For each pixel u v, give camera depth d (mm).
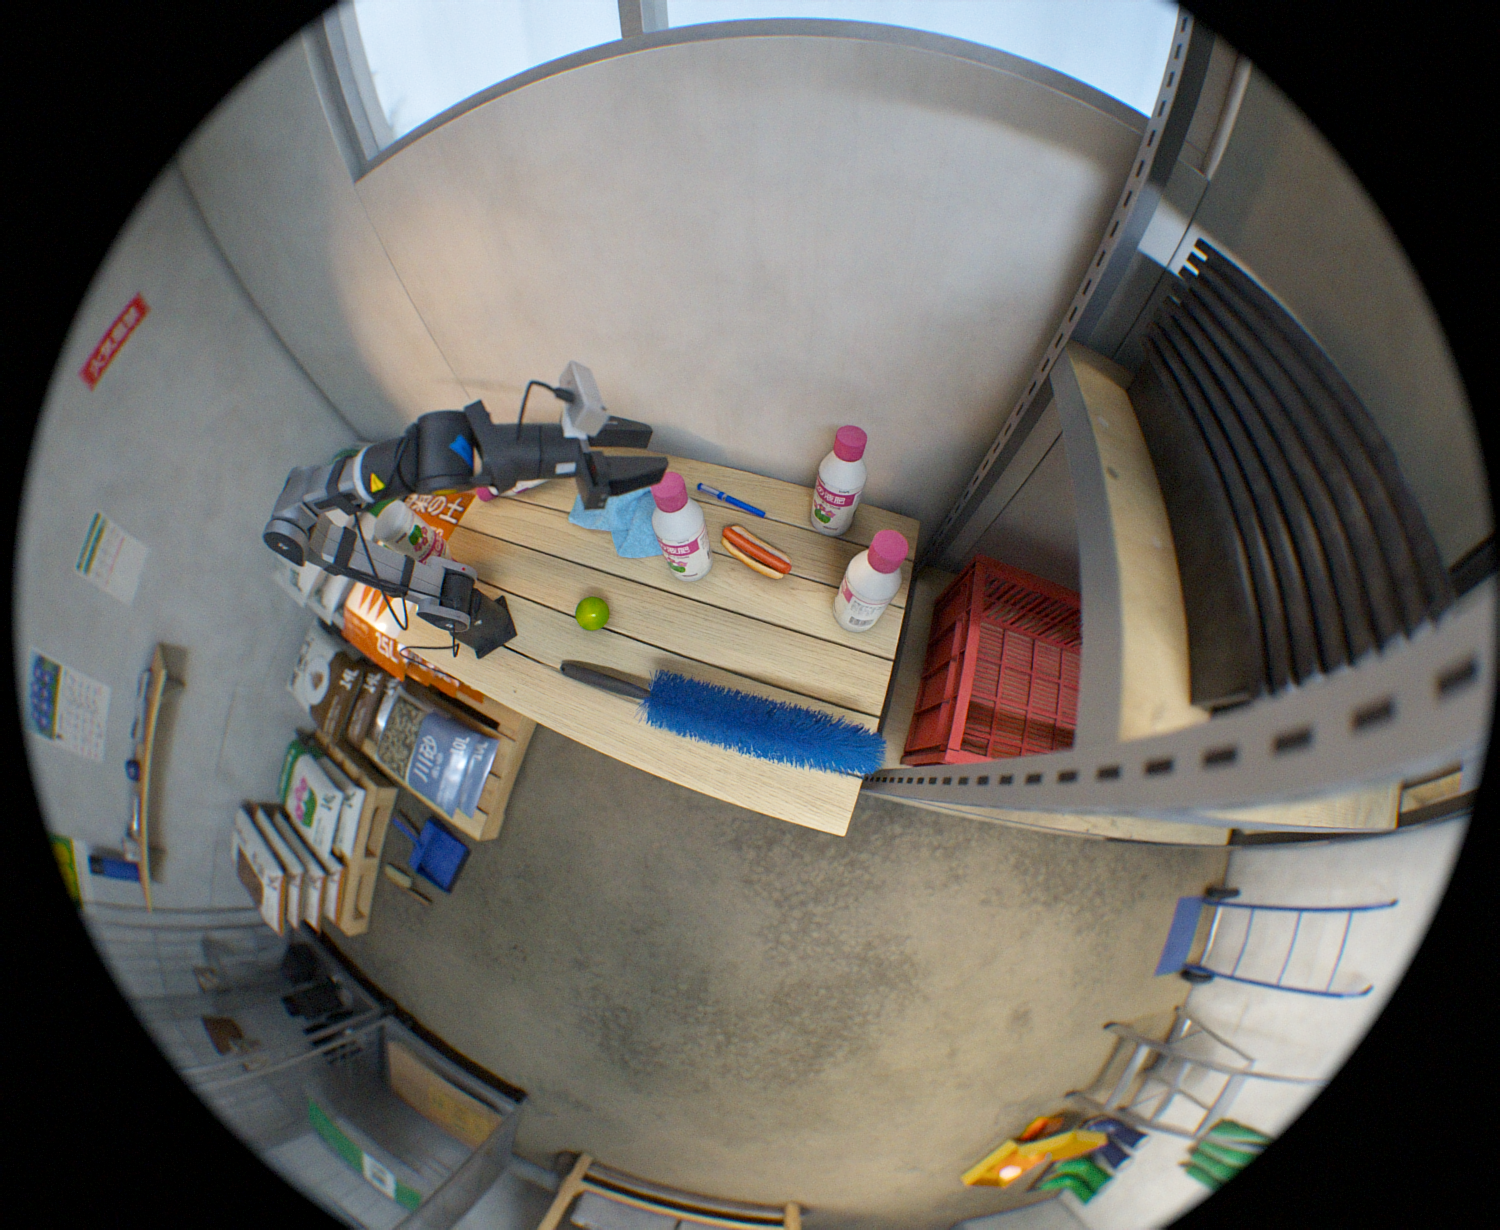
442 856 1147
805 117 213
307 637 1061
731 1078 857
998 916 1078
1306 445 80
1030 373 405
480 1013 892
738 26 121
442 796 977
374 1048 543
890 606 665
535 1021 913
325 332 583
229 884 524
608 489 352
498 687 615
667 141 258
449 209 328
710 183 307
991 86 120
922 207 276
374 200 269
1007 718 715
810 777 567
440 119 181
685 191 321
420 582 473
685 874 1182
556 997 969
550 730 1358
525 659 634
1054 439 474
